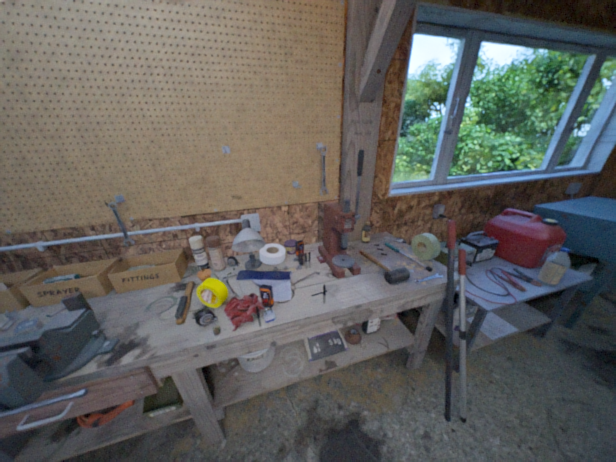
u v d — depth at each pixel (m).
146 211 1.002
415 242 1.161
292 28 0.880
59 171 0.852
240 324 0.741
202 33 0.808
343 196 1.241
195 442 1.021
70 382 0.608
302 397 1.189
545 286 1.181
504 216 1.485
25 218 0.882
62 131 0.807
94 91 0.788
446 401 1.043
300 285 0.962
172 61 0.816
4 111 0.744
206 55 0.841
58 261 1.003
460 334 0.989
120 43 0.757
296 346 1.177
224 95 0.906
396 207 1.461
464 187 1.553
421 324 1.143
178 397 0.894
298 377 1.018
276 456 0.965
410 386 1.223
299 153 1.097
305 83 0.975
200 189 1.030
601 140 1.944
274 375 1.031
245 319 0.746
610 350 1.386
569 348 1.409
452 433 1.019
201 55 0.833
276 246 1.218
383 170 1.312
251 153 1.030
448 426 1.045
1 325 0.796
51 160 0.831
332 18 0.905
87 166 0.871
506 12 1.119
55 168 0.845
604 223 1.316
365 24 0.919
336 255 1.126
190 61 0.830
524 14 1.165
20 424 0.586
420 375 1.279
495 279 1.256
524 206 1.875
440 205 1.526
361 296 0.879
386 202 1.419
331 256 1.117
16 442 0.789
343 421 1.079
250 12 0.823
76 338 0.637
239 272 1.041
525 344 1.447
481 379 1.245
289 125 1.028
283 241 1.312
